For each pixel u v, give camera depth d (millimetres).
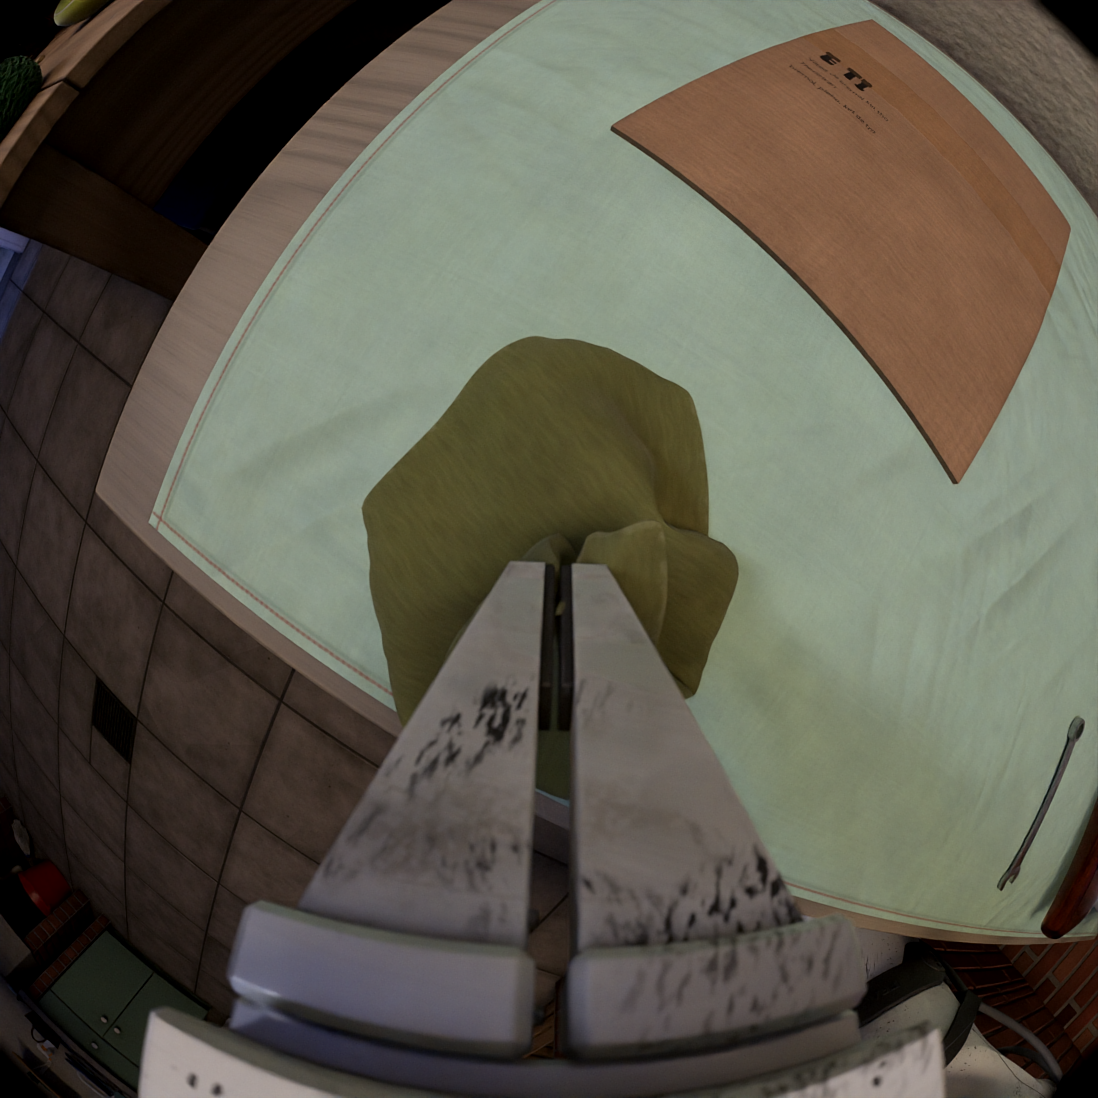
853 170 155
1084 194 138
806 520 177
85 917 1124
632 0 148
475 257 170
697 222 166
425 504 171
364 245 170
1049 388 165
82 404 955
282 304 173
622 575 106
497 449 160
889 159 151
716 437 175
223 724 1025
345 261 170
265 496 180
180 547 184
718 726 185
